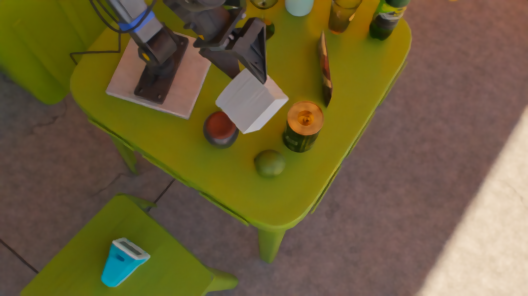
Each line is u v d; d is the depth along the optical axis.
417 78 1.921
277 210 1.007
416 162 1.802
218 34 0.705
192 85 1.082
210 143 1.010
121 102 1.081
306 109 0.954
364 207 1.738
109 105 1.078
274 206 1.011
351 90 1.107
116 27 1.145
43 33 1.523
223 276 1.366
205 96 1.092
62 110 1.833
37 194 1.722
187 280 1.213
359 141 1.824
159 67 1.031
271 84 0.808
